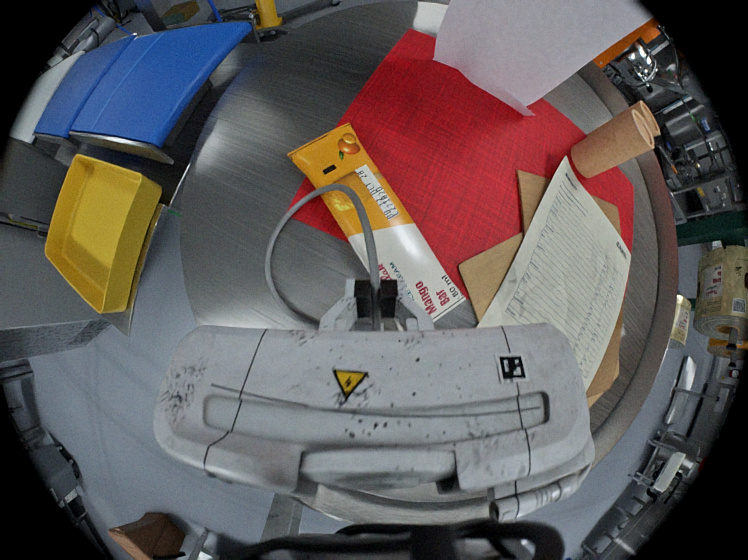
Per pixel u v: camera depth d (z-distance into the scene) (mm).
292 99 246
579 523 1094
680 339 389
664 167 1171
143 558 405
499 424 84
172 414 77
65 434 786
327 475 72
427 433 85
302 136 245
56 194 421
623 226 277
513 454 71
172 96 203
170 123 209
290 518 308
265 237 238
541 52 155
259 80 244
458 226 251
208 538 884
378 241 218
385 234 219
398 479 73
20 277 304
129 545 404
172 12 171
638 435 1171
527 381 94
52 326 458
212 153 237
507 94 243
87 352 894
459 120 258
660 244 287
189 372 98
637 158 297
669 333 232
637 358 274
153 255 970
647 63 304
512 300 246
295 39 251
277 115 244
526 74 196
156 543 581
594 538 1118
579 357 251
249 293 235
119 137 213
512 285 246
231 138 239
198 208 234
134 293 275
